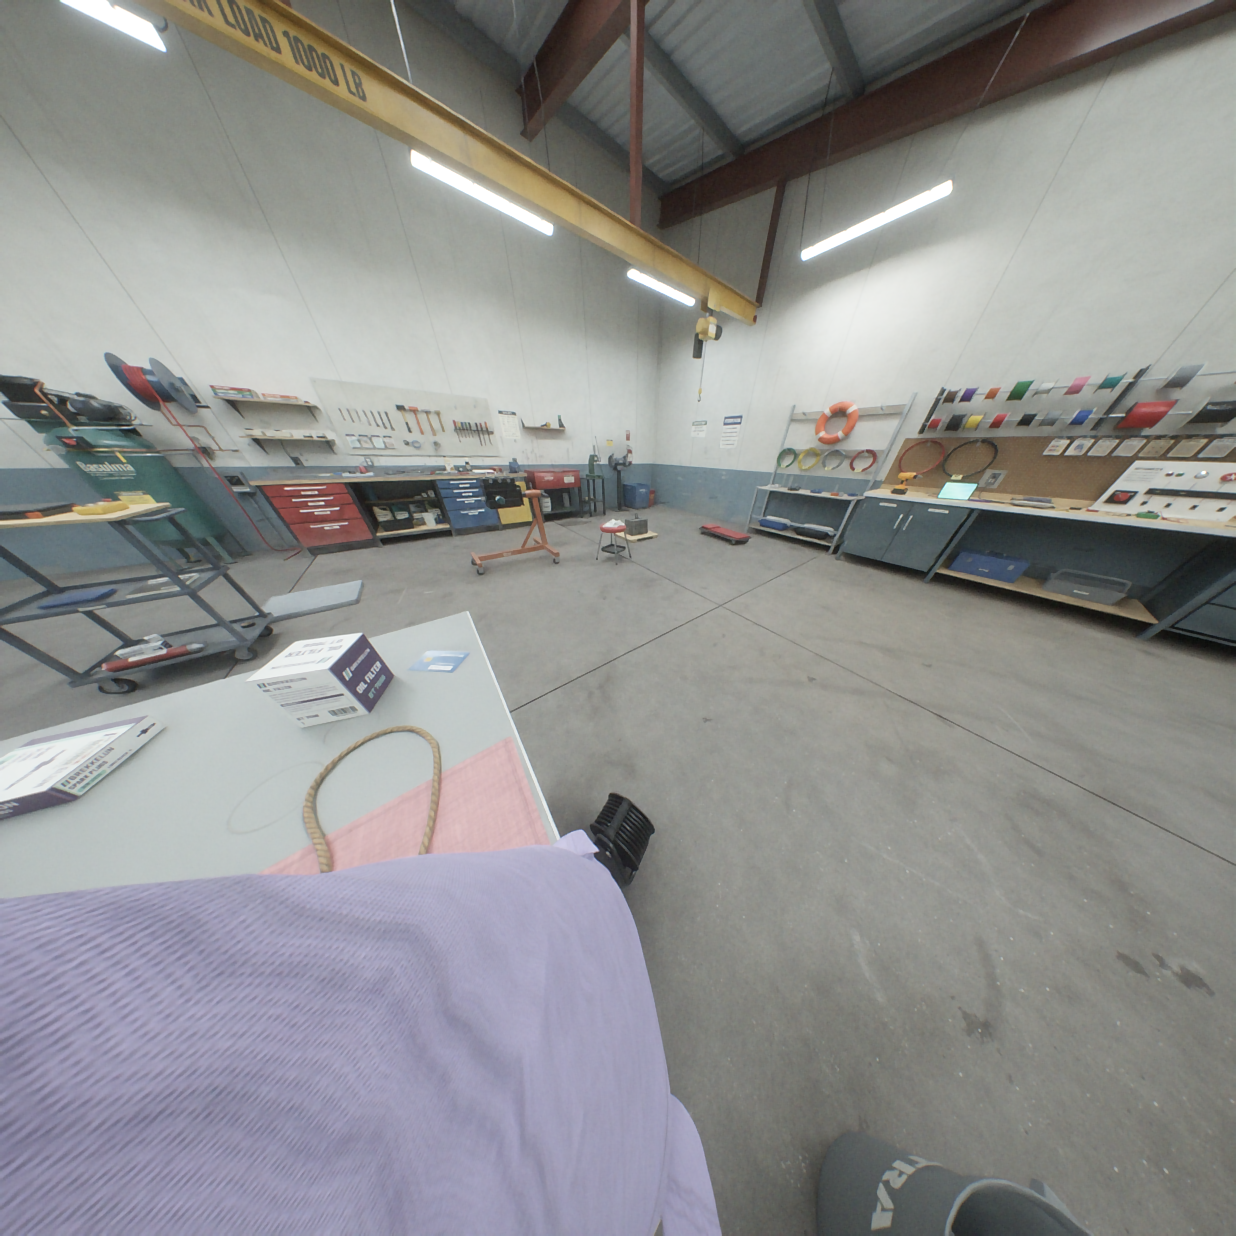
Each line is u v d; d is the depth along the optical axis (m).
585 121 3.446
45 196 2.035
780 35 2.401
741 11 2.308
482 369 3.971
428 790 0.301
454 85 2.851
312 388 3.139
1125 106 1.874
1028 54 2.008
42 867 0.241
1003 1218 0.396
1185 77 1.730
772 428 4.280
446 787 0.304
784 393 4.000
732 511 5.320
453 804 0.289
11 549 2.511
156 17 2.005
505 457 4.650
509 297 3.812
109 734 0.322
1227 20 1.617
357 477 3.226
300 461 3.292
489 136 1.806
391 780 0.310
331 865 0.243
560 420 4.812
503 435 4.489
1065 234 2.155
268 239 2.611
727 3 2.268
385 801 0.291
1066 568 2.633
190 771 0.313
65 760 0.295
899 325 2.956
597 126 3.534
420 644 0.522
